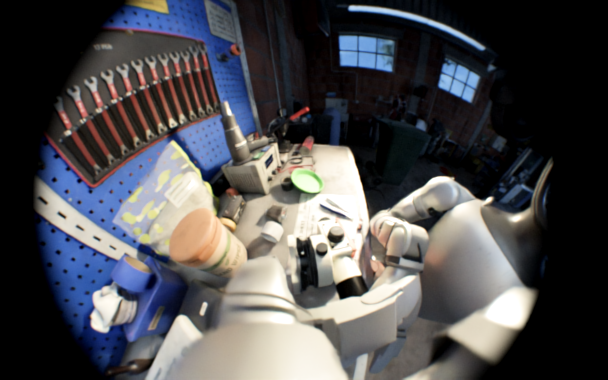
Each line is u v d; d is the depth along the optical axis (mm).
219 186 485
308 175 505
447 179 115
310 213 387
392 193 1542
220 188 493
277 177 553
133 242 172
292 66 1216
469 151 1558
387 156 1337
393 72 1466
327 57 1748
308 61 1932
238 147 351
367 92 2162
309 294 220
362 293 125
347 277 157
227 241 217
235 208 371
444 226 110
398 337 63
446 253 92
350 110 2713
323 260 174
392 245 128
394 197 1480
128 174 145
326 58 1776
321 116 1778
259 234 348
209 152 443
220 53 271
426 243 95
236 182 452
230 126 302
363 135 2888
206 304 161
